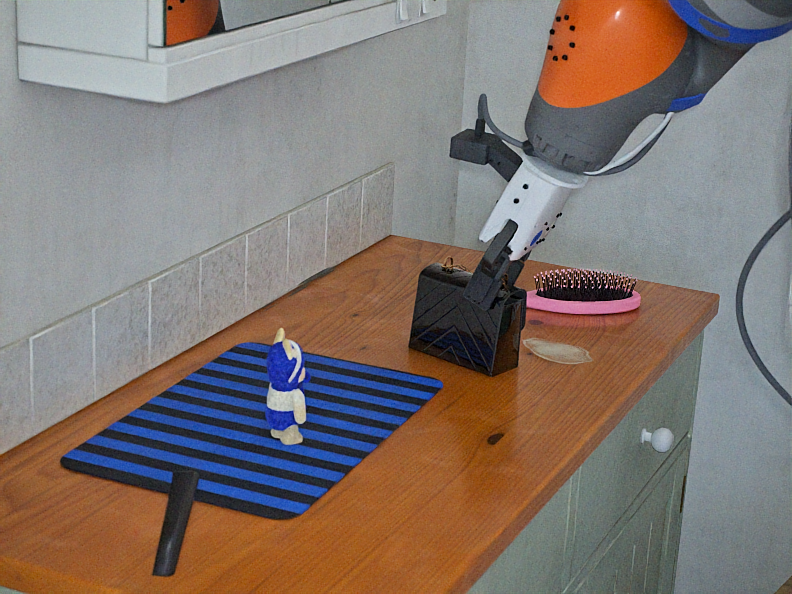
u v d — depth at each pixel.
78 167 1.561
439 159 2.379
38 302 1.541
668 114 1.658
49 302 1.557
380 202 2.192
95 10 1.395
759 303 2.315
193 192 1.763
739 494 2.406
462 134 1.730
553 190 1.667
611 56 1.567
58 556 1.339
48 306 1.557
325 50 1.644
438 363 1.795
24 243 1.504
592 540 1.769
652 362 1.830
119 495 1.450
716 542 2.443
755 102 2.240
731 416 2.378
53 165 1.524
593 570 1.798
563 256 2.422
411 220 2.325
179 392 1.674
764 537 2.408
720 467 2.407
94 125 1.572
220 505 1.438
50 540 1.365
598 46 1.565
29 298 1.527
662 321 1.963
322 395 1.686
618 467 1.815
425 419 1.646
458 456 1.565
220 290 1.836
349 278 2.059
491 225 1.697
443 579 1.335
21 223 1.495
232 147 1.822
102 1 1.390
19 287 1.510
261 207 1.910
